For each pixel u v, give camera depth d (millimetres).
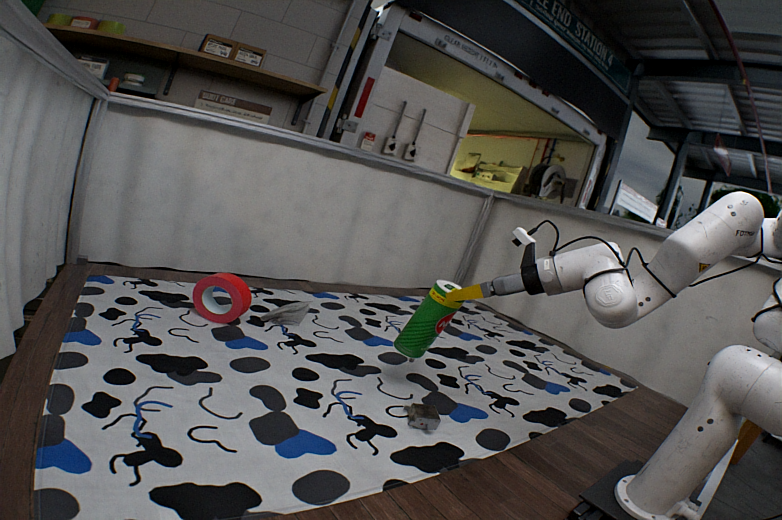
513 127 4031
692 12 2162
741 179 5636
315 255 1335
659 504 362
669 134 4971
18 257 488
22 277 558
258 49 1390
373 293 1396
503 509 429
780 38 1834
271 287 1173
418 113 2354
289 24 1595
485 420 678
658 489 370
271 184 1159
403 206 1461
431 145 2496
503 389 833
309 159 1193
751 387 316
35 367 435
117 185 919
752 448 1742
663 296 525
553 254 576
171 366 593
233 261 1197
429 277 1671
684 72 2927
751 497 1163
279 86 1621
